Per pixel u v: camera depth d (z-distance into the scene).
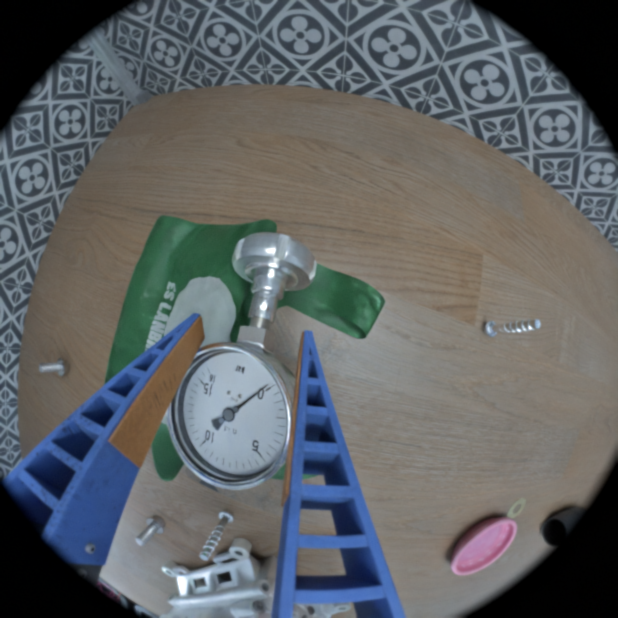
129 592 0.162
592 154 0.130
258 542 0.199
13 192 0.176
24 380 0.255
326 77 0.277
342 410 0.225
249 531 0.203
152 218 0.277
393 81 0.245
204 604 0.117
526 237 0.240
